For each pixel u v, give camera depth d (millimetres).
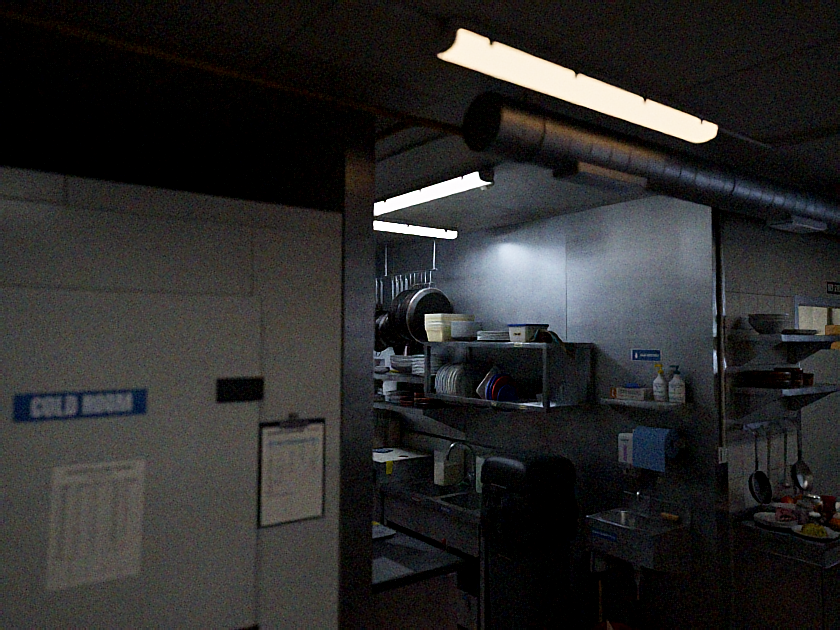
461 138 2650
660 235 3666
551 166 2226
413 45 1814
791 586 3211
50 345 1593
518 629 3647
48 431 1585
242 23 1696
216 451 1829
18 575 1542
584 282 4090
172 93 2186
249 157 2939
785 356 3877
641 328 3747
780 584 3252
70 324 1620
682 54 1874
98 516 1645
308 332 2102
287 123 2476
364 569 2200
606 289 3952
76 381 1624
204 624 1796
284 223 2064
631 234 3820
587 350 4012
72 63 1958
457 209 4109
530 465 3648
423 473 5118
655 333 3673
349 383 2187
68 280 1694
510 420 4587
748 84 2093
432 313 4887
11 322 1547
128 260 1782
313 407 2105
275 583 2009
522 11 1627
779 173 3208
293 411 2062
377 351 5842
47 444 1583
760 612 3327
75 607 1610
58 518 1593
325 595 2111
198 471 1797
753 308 3666
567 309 4195
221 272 1936
